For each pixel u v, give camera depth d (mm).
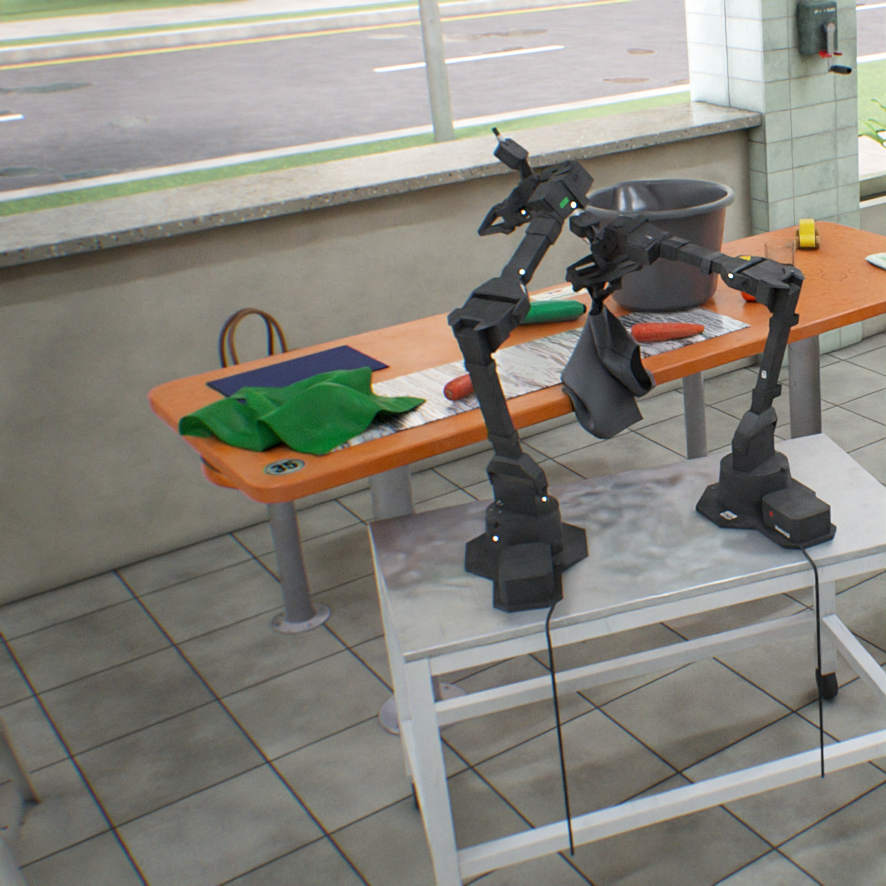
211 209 3480
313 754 2813
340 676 3081
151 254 3448
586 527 2413
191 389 2703
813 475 2586
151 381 3523
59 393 3384
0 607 3411
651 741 2823
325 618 3311
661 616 2201
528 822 2596
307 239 3702
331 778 2737
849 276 3288
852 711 2902
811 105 4630
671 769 2735
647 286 3013
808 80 4595
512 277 2197
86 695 3036
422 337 2959
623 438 4295
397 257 3886
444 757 2792
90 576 3540
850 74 4711
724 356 2838
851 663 2744
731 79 4601
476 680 3051
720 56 4616
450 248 3988
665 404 4550
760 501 2409
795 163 4646
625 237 2402
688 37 4727
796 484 2531
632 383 2628
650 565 2277
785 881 2428
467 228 4008
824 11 4477
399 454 2401
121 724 2929
